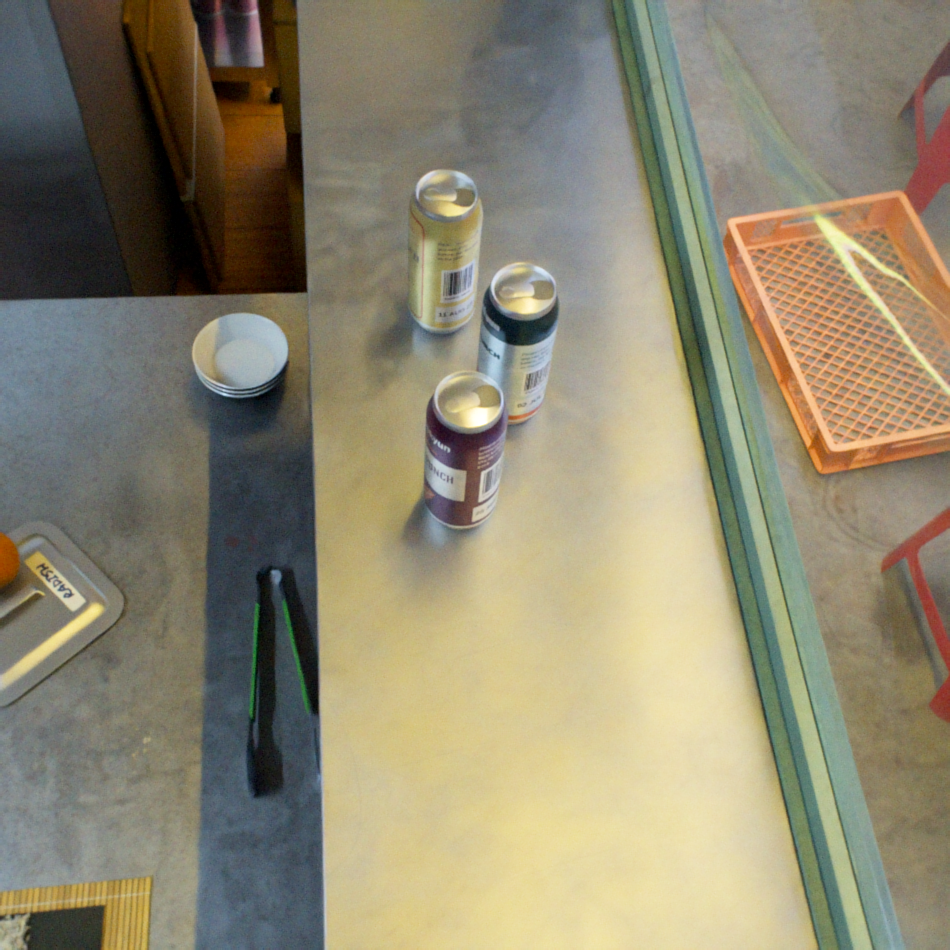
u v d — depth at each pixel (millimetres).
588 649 858
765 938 768
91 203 1621
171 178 2236
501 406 797
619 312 1013
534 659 852
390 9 1183
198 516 1408
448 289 937
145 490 1421
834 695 852
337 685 835
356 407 951
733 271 2775
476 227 897
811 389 2637
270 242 2420
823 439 2479
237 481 1434
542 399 935
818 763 803
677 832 797
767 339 2672
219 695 1301
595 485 927
